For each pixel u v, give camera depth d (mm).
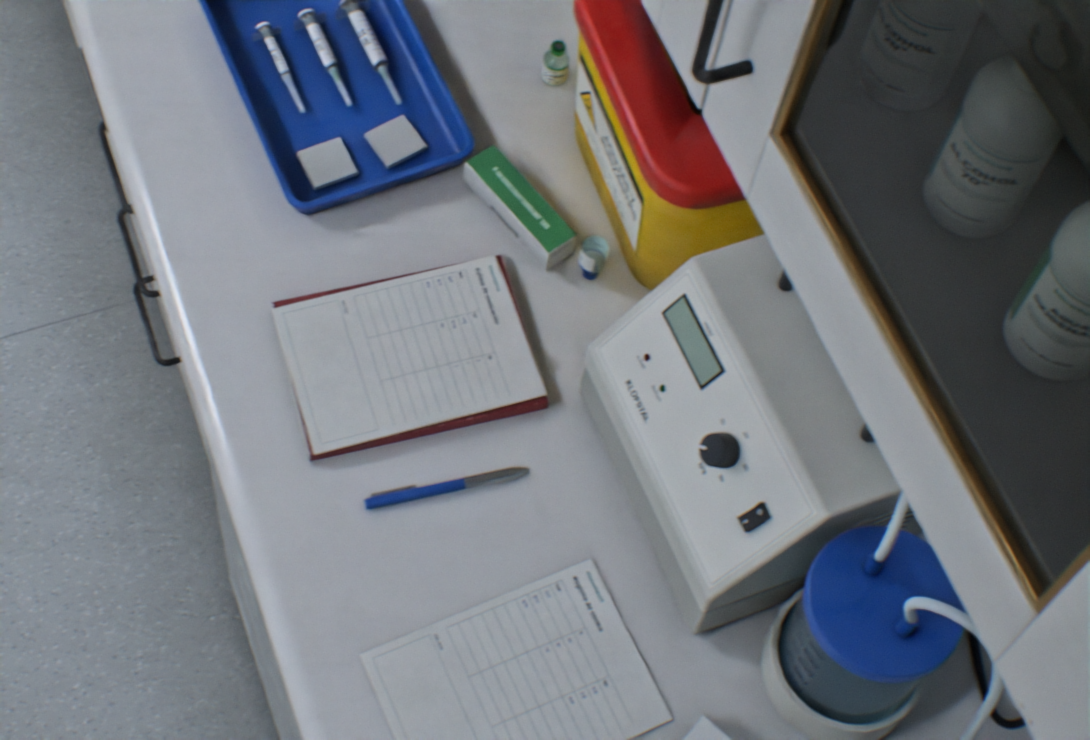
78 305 2598
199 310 1568
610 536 1469
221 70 1708
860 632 1257
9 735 2263
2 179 2709
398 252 1607
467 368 1529
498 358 1535
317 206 1598
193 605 2363
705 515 1357
